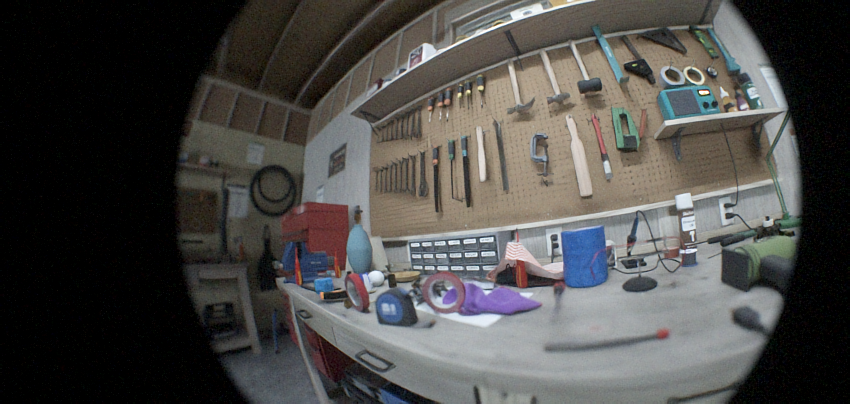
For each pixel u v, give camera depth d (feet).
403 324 1.157
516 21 2.514
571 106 2.789
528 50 3.170
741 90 1.539
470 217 3.326
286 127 6.653
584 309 1.152
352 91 5.965
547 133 2.919
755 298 0.465
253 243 4.950
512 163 3.110
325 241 3.682
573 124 2.475
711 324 0.508
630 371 0.488
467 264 2.743
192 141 2.799
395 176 4.055
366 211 4.648
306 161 7.241
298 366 3.303
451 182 3.350
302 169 7.400
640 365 0.497
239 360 2.440
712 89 1.800
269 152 5.894
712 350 0.378
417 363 0.857
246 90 4.605
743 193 1.630
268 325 4.620
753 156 1.504
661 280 1.226
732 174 1.686
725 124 1.591
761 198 1.461
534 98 3.040
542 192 2.889
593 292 1.418
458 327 1.154
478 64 3.470
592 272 1.420
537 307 1.353
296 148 7.129
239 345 2.728
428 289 1.426
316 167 6.516
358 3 4.192
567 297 1.441
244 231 4.677
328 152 6.081
